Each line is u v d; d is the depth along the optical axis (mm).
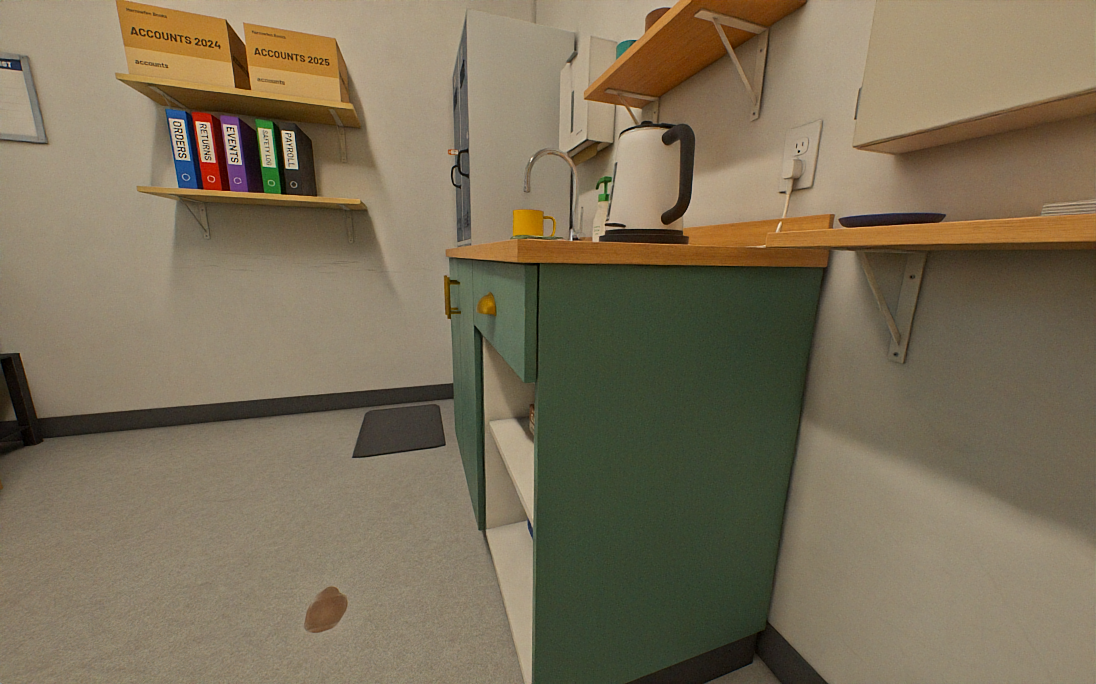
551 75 1634
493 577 1085
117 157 1711
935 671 577
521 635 808
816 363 726
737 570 779
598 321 563
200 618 947
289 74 1632
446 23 2017
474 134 1582
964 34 442
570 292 540
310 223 1996
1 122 1574
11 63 1551
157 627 922
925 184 559
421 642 899
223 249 1900
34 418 1753
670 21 769
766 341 680
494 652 880
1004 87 415
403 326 2247
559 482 597
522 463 841
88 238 1732
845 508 689
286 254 1989
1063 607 457
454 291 1458
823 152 695
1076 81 370
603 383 587
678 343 618
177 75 1519
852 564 683
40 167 1639
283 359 2080
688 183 658
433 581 1068
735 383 676
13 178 1620
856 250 510
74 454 1683
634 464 638
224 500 1395
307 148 1833
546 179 1715
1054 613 464
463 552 1174
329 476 1557
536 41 1589
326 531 1250
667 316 601
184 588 1030
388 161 2056
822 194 700
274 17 1789
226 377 2011
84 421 1851
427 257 2215
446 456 1730
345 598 1009
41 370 1769
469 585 1057
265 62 1600
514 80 1591
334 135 1955
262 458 1682
